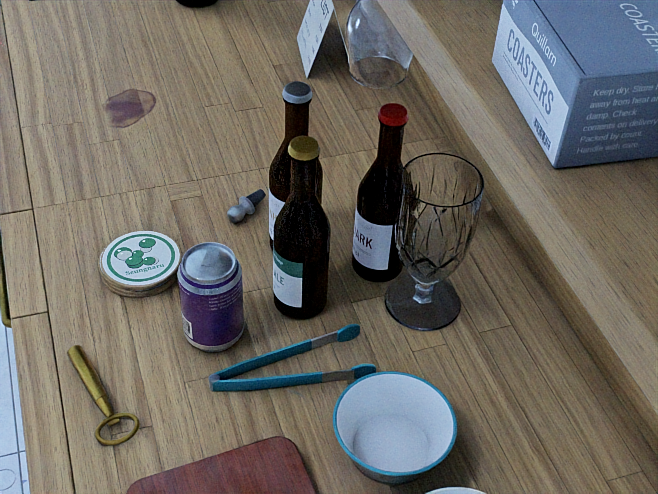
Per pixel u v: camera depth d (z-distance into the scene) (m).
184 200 1.192
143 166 1.235
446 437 0.908
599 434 0.964
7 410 2.054
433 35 0.600
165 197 1.194
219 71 1.395
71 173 1.220
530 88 0.525
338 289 1.093
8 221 1.152
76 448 0.929
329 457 0.932
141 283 1.057
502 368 1.020
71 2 1.515
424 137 1.302
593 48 0.484
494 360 1.028
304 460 0.929
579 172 0.508
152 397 0.975
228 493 0.882
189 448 0.933
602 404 0.991
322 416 0.966
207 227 1.158
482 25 0.609
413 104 1.355
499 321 1.067
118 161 1.241
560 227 0.487
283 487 0.889
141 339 1.029
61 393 0.975
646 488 0.922
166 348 1.022
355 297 1.085
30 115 1.303
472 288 1.102
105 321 1.045
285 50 1.442
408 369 1.014
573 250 0.478
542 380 1.010
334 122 1.318
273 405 0.974
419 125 1.321
